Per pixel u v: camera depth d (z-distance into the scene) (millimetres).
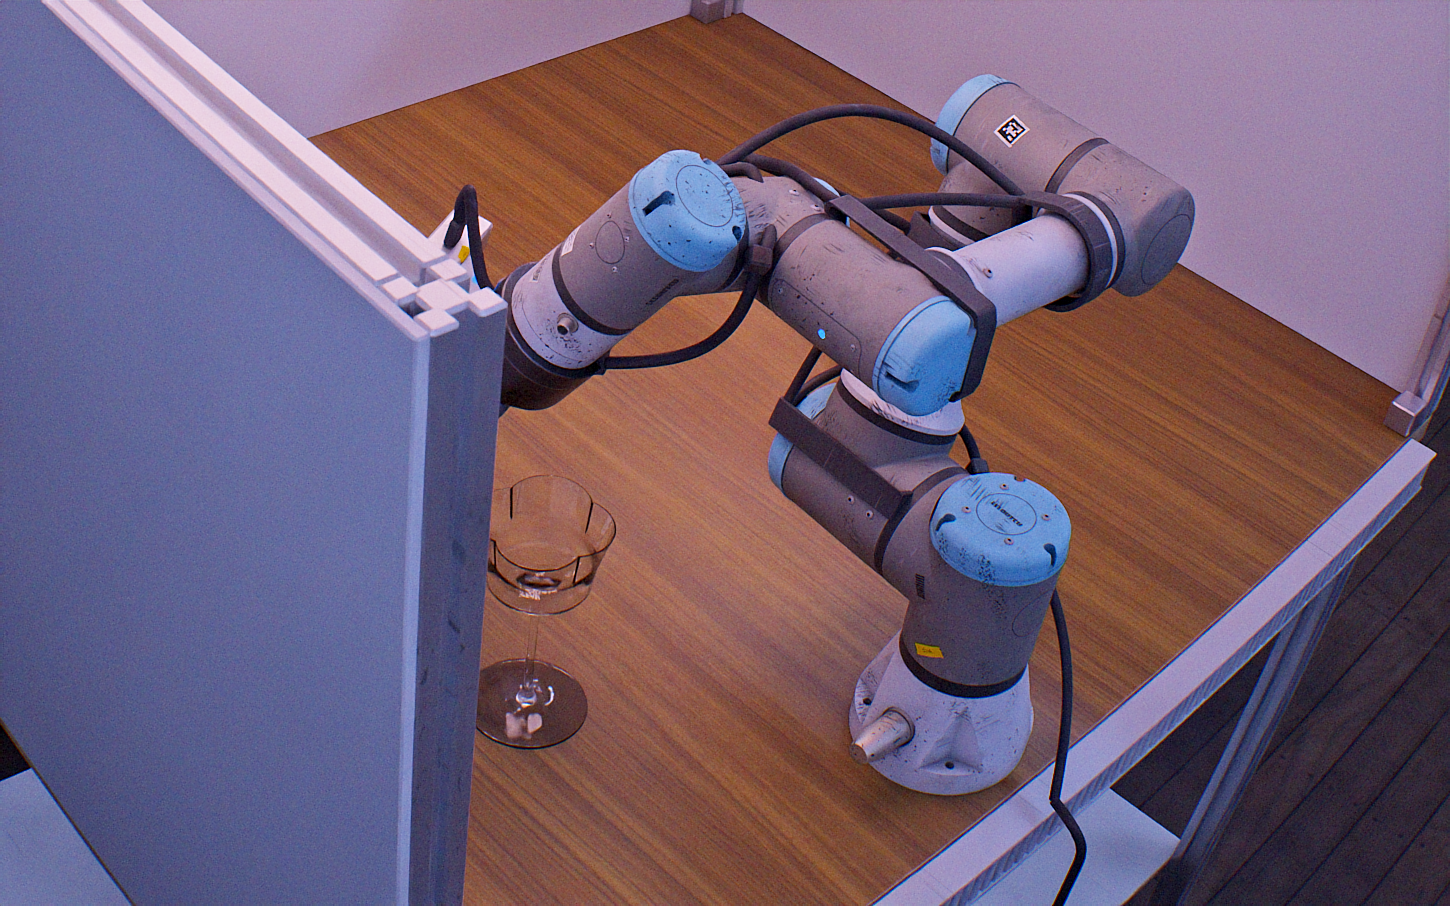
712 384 1518
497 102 1914
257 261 606
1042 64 1818
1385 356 1561
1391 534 2683
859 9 2002
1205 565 1339
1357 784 2197
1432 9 1456
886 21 1975
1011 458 1453
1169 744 2277
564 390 1020
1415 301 1525
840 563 1329
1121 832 1868
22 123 757
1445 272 1494
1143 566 1337
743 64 2036
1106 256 1014
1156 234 1037
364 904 693
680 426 1465
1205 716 2325
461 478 585
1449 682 2372
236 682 731
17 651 1012
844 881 1053
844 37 2030
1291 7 1572
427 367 544
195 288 653
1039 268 994
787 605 1284
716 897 1038
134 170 671
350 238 580
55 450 837
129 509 775
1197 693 1236
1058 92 1810
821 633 1260
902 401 914
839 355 946
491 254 1664
